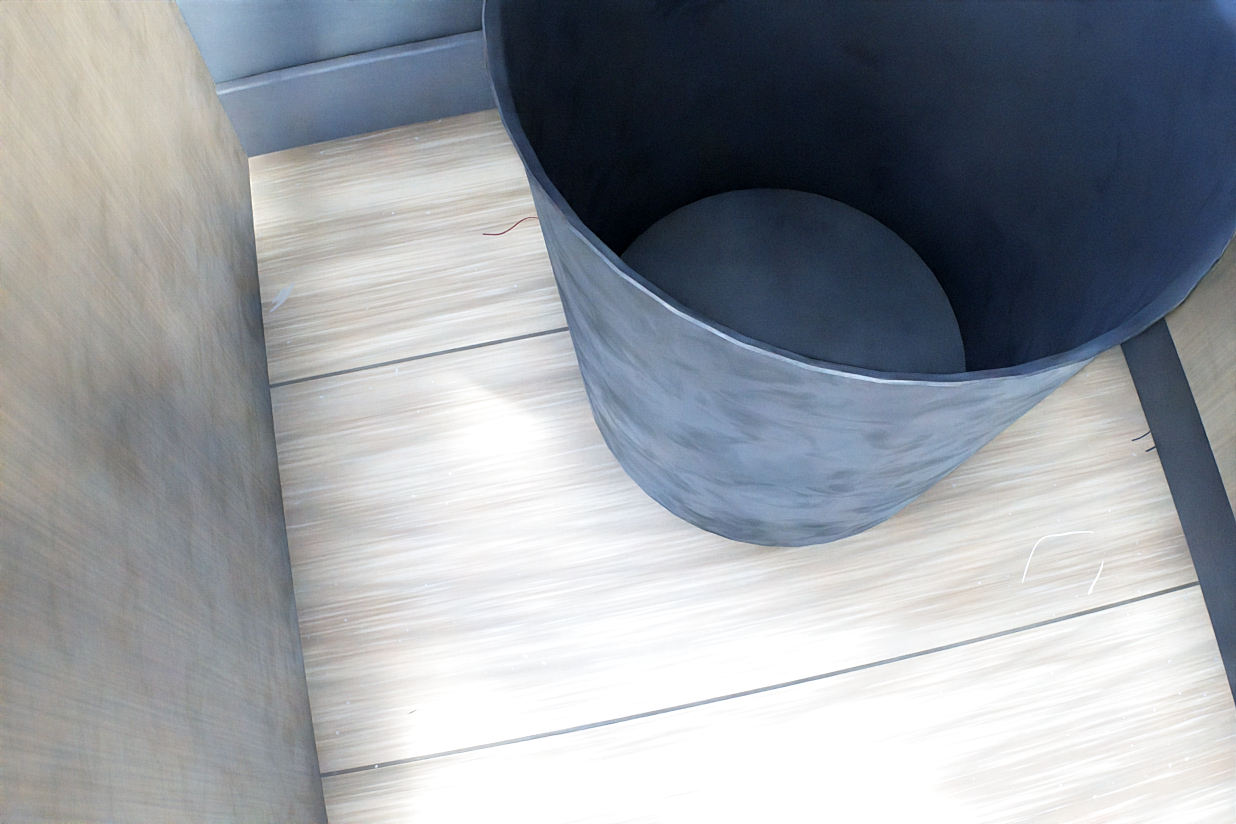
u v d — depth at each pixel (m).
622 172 0.612
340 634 0.613
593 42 0.504
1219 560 0.590
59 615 0.313
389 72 0.659
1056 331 0.518
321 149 0.708
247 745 0.471
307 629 0.614
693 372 0.395
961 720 0.596
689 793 0.586
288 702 0.556
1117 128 0.470
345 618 0.616
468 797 0.586
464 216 0.692
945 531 0.629
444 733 0.596
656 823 0.581
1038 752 0.590
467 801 0.585
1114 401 0.652
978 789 0.584
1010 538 0.627
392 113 0.697
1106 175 0.484
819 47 0.579
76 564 0.333
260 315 0.666
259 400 0.625
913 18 0.542
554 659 0.609
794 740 0.594
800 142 0.652
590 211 0.600
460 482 0.640
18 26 0.350
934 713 0.597
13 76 0.341
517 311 0.672
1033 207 0.555
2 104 0.330
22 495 0.304
